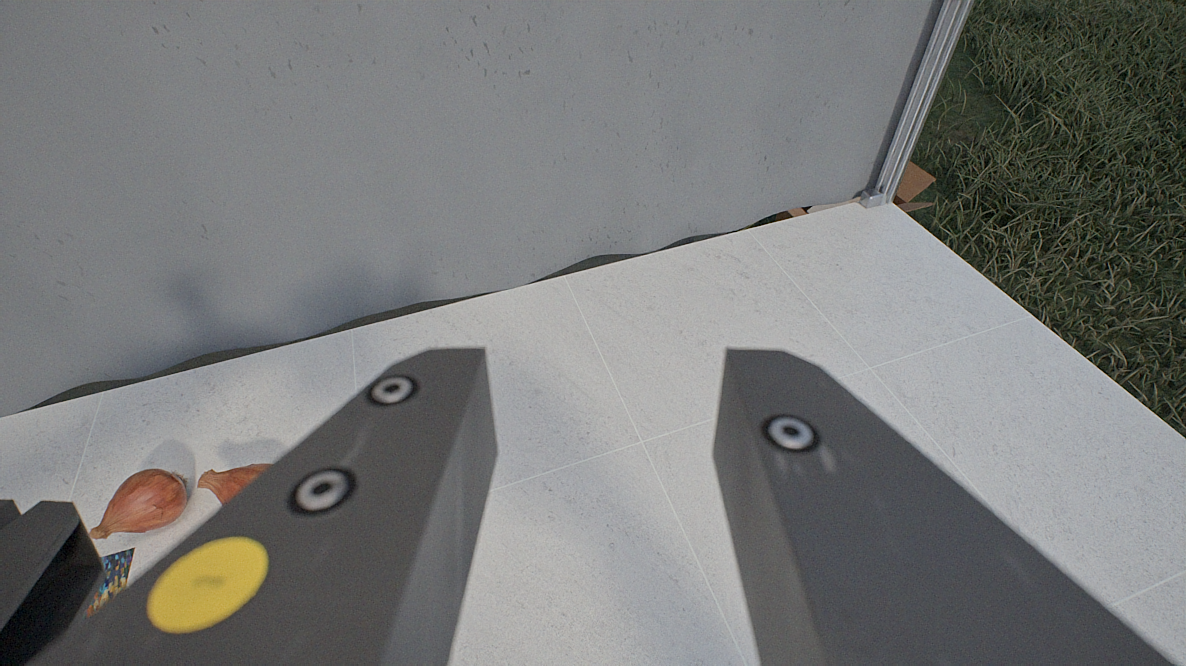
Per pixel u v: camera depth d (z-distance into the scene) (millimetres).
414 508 70
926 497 71
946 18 597
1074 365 562
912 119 666
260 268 549
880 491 72
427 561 68
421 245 598
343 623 57
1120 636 56
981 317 610
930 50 620
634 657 400
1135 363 1481
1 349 527
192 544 66
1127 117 2300
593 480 494
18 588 141
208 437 537
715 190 677
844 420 84
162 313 560
